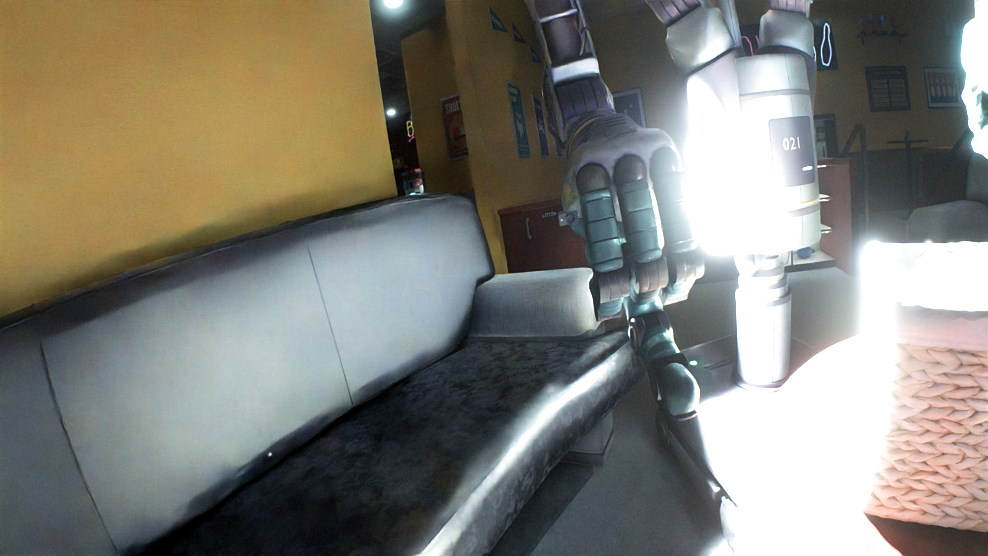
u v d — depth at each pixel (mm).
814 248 2822
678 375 305
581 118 460
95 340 522
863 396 436
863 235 4185
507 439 833
